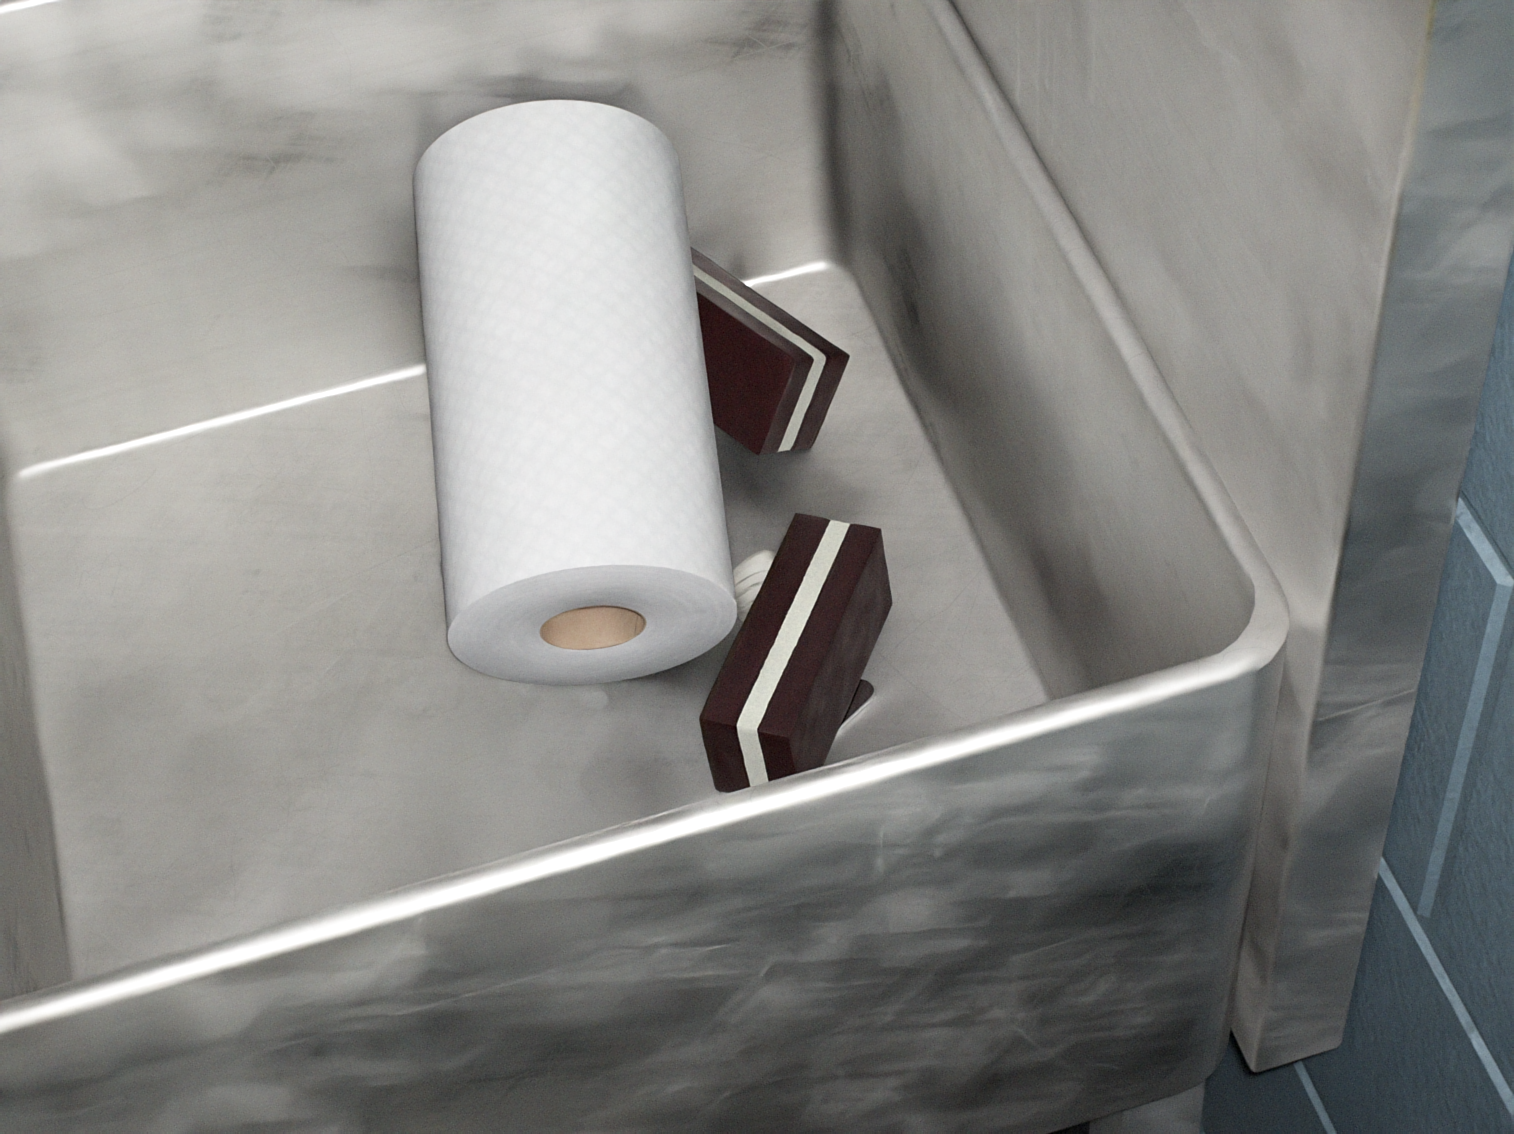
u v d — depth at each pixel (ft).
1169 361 2.859
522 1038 2.738
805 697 3.489
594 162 3.681
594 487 3.443
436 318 3.674
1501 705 2.547
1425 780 2.811
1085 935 2.923
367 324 4.092
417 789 3.662
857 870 2.680
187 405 4.111
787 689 3.502
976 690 3.701
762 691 3.507
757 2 3.837
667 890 2.605
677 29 3.831
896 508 3.932
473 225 3.657
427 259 3.733
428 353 3.701
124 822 3.664
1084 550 3.284
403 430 4.114
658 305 3.629
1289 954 3.102
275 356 4.087
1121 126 2.801
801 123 4.040
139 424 4.112
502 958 2.611
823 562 3.648
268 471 4.079
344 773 3.690
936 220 3.589
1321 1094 3.520
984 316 3.468
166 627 3.889
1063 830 2.739
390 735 3.727
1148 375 2.883
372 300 4.058
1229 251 2.572
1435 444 2.414
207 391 4.101
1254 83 2.384
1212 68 2.481
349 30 3.664
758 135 4.033
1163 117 2.658
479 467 3.508
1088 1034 3.107
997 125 3.175
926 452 3.999
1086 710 2.598
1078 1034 3.100
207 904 3.564
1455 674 2.647
